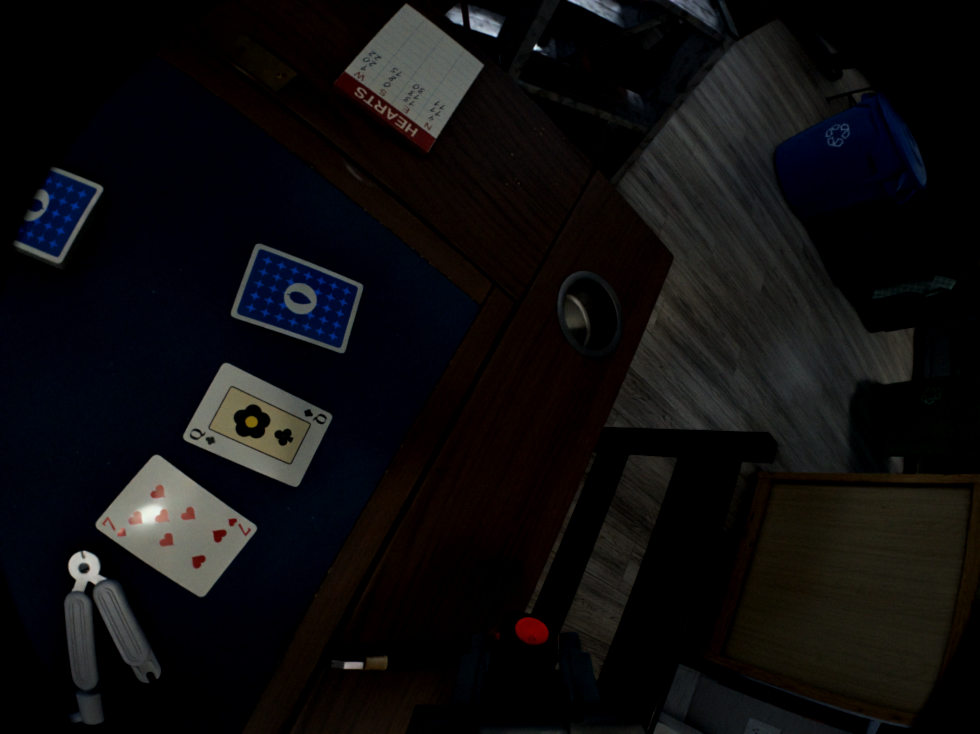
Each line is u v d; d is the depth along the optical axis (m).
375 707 0.355
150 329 0.289
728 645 1.700
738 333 2.018
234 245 0.319
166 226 0.295
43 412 0.252
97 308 0.271
